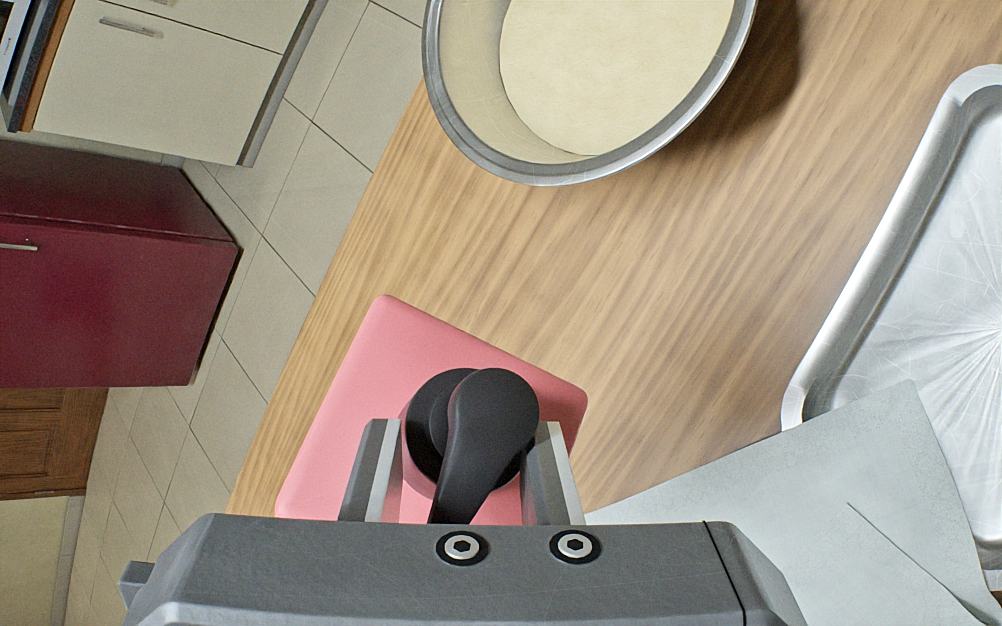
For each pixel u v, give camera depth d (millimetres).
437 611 98
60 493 3059
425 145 653
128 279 2006
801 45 448
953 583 356
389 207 678
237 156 2184
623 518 518
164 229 2085
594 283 542
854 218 428
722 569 108
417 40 1854
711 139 489
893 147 412
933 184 387
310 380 741
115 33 1667
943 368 389
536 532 115
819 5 440
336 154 2029
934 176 383
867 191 422
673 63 461
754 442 463
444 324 229
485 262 606
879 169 418
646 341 515
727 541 114
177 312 2209
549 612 99
